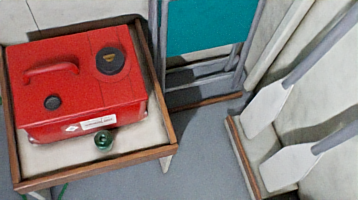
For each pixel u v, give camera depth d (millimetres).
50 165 1081
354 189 1146
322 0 1087
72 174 1048
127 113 1061
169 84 1694
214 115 1653
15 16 1104
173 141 1114
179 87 1574
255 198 1465
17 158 1072
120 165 1105
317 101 1232
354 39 994
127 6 1213
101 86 1012
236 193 1522
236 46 1521
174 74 1717
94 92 1002
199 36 1286
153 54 1327
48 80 1004
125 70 1034
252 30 1338
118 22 1279
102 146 1044
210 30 1277
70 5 1129
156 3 1118
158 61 1446
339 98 1115
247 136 1556
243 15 1262
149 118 1169
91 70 1025
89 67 1031
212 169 1553
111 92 1007
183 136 1599
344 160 1162
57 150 1100
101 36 1075
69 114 971
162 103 1161
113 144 1124
